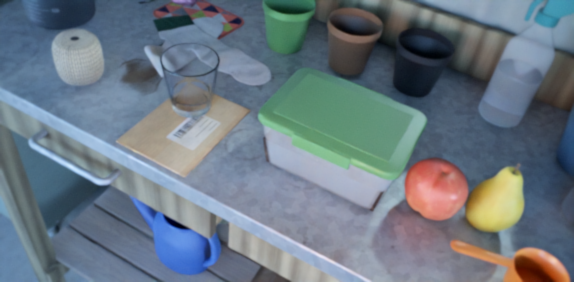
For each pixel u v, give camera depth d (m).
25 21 0.947
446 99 0.904
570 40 0.874
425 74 0.856
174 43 0.919
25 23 0.942
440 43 0.897
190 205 0.754
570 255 0.672
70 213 1.702
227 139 0.768
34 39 0.908
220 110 0.811
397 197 0.717
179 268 1.312
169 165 0.711
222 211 0.683
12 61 0.854
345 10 0.931
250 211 0.671
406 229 0.676
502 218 0.645
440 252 0.654
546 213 0.724
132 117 0.782
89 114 0.777
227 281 1.342
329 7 1.033
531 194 0.749
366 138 0.655
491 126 0.860
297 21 0.899
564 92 0.898
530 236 0.689
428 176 0.653
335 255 0.633
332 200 0.700
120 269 1.322
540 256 0.628
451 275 0.629
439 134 0.830
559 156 0.806
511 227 0.698
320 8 1.045
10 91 0.797
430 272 0.629
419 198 0.660
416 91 0.888
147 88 0.839
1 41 0.893
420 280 0.619
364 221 0.678
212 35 0.971
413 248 0.654
